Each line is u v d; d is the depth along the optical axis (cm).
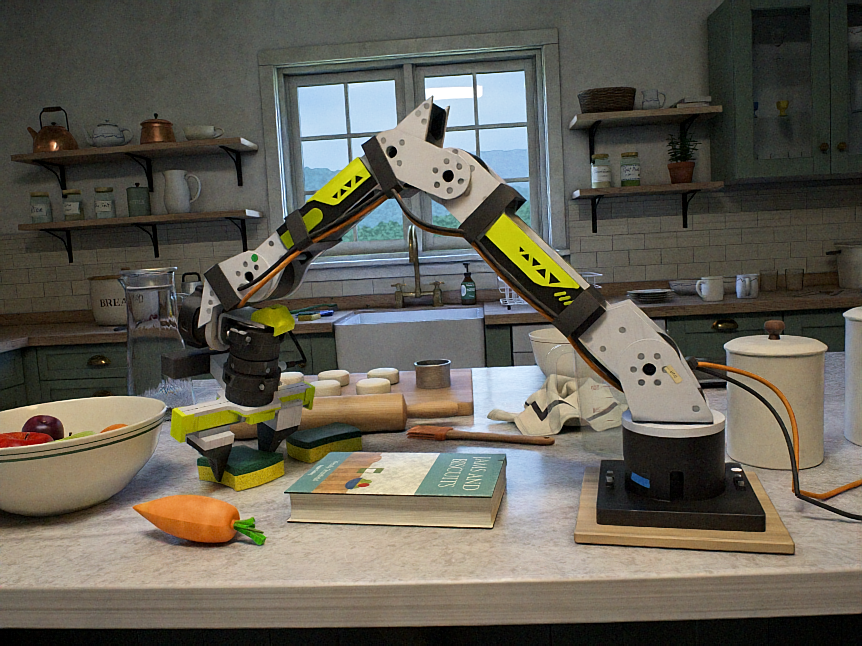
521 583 53.8
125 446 72.2
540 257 63.4
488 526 63.8
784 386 73.5
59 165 327.0
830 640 84.7
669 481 60.9
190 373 80.3
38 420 81.0
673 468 60.6
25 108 329.3
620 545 58.8
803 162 279.0
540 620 54.0
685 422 62.0
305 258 76.9
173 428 73.7
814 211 310.9
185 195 310.6
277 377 77.8
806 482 70.6
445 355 266.8
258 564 58.9
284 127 325.6
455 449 89.8
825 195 309.8
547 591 53.7
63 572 59.0
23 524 70.7
